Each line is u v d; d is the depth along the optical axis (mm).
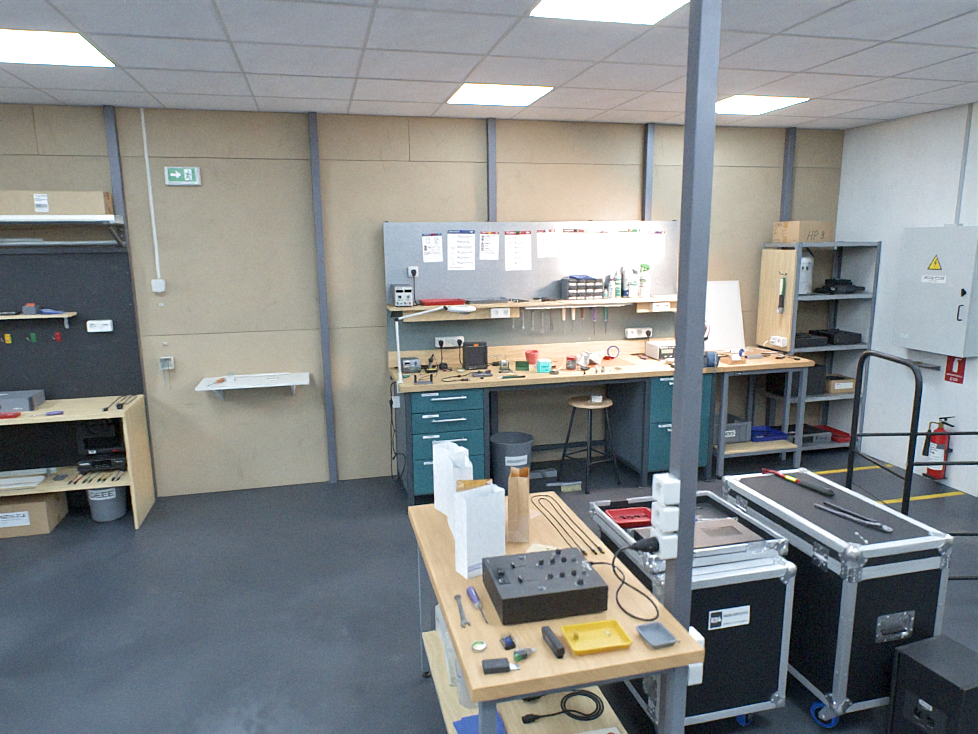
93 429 4492
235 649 3103
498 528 2225
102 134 4468
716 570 2370
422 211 5061
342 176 4879
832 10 2727
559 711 2351
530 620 1926
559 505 2774
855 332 5807
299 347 5027
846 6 2681
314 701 2745
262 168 4741
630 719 2621
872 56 3435
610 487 5070
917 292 5011
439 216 5098
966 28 2988
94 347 4621
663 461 5050
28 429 4616
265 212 4798
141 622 3334
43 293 4487
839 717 2619
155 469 4939
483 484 2403
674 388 1937
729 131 5539
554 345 5397
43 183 4438
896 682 2412
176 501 4895
